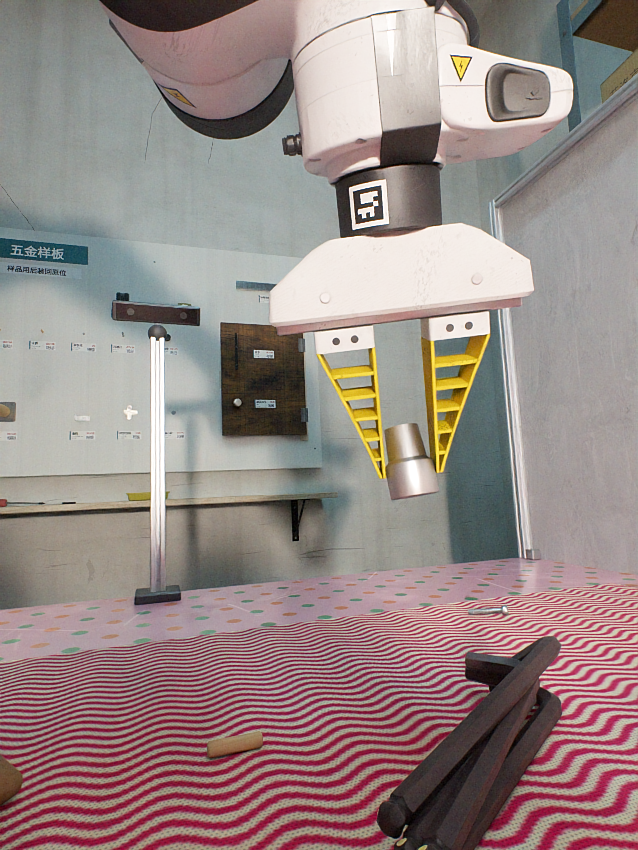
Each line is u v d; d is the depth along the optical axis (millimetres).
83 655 466
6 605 1534
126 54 1867
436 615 553
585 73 1699
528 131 250
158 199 1832
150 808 234
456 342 2131
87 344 1659
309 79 241
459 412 296
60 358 1630
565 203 868
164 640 502
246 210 1927
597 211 806
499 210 1021
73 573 1597
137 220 1800
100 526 1637
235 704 343
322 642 472
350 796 236
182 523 1713
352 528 1889
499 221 1021
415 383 2047
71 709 347
